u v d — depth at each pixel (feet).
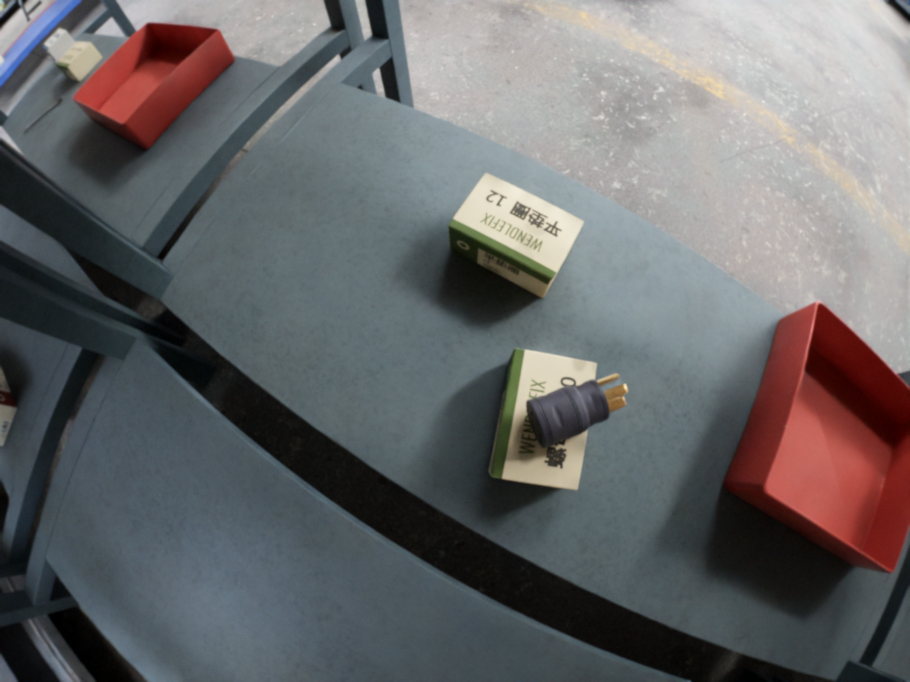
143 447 1.353
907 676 0.873
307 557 1.262
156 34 1.909
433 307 1.478
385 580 1.245
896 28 3.985
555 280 1.499
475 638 1.188
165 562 1.236
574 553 1.259
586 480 1.321
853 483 1.245
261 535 1.279
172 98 1.677
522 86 2.659
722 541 1.242
